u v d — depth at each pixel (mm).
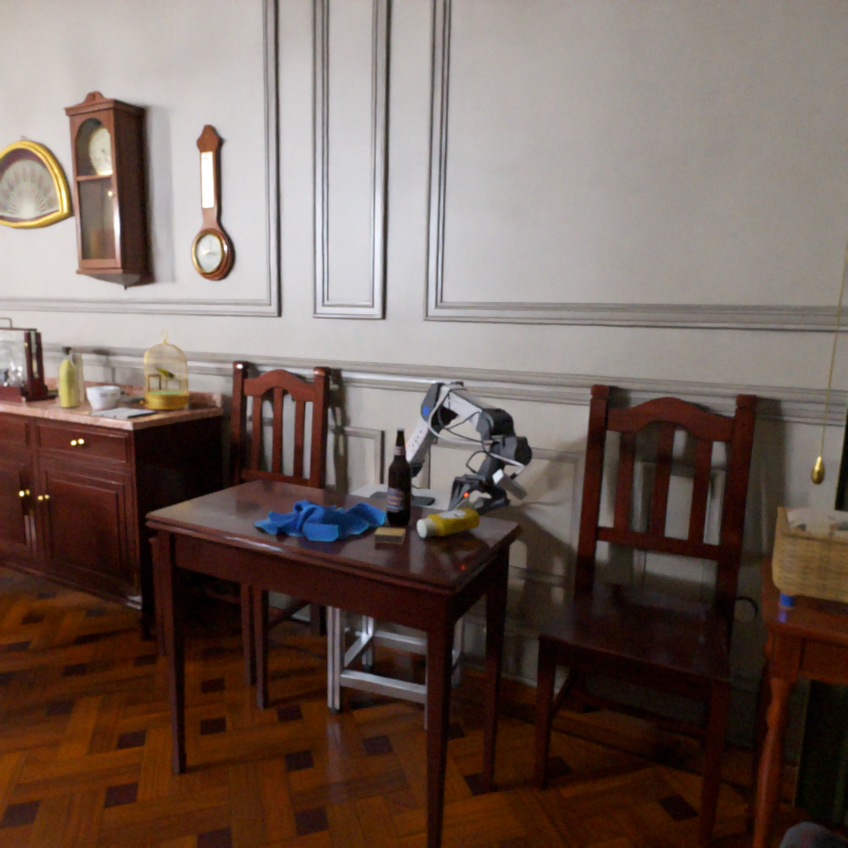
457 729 1965
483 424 1571
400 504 1555
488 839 1551
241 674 2236
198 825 1573
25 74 2988
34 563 2659
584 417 2028
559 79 1924
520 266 2055
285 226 2444
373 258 2278
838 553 1269
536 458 2115
